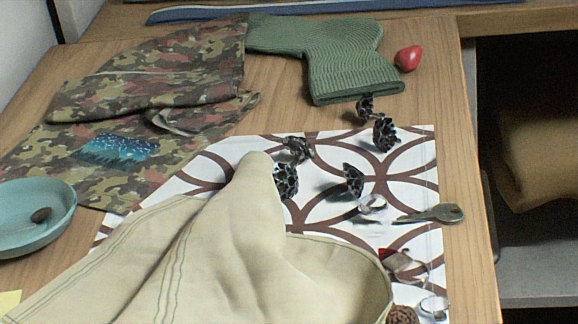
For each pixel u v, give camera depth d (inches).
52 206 27.51
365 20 36.37
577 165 42.35
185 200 27.14
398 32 36.05
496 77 49.96
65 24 39.60
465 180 26.58
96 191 28.44
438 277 22.92
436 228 24.68
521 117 45.68
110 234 25.94
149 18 40.32
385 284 21.47
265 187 24.93
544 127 44.04
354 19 36.65
